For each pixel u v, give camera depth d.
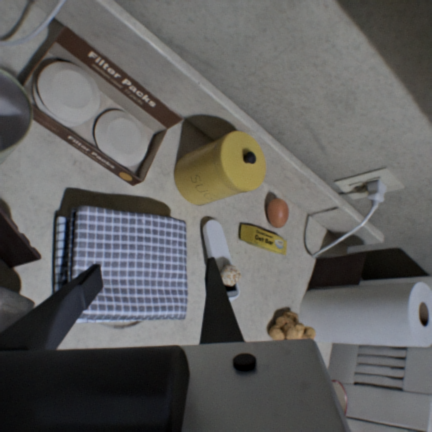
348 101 0.638
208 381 0.100
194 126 0.744
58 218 0.540
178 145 0.713
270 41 0.580
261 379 0.100
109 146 0.607
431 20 0.484
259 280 0.785
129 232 0.554
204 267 0.707
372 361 0.864
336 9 0.508
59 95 0.548
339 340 0.794
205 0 0.548
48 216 0.552
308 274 0.881
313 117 0.691
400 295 0.695
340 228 0.925
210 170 0.625
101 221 0.534
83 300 0.212
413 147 0.686
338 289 0.813
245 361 0.105
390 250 1.028
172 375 0.080
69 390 0.078
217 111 0.690
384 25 0.508
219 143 0.616
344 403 0.750
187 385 0.098
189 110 0.708
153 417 0.074
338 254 0.963
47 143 0.567
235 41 0.596
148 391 0.077
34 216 0.540
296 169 0.774
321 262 0.887
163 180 0.682
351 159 0.760
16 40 0.515
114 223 0.544
